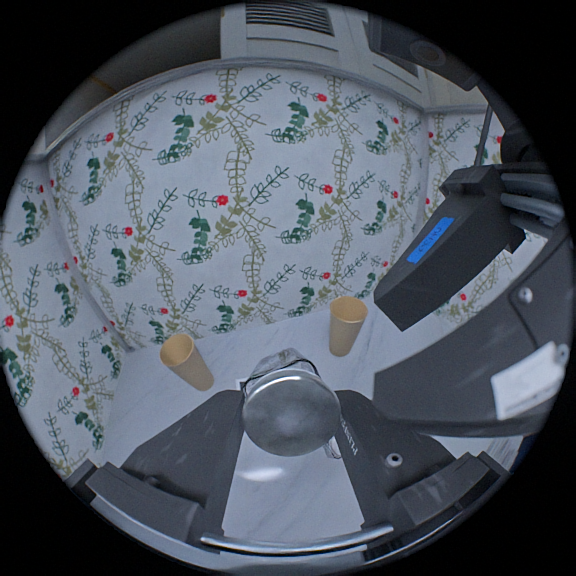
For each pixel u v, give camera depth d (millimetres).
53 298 164
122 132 147
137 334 439
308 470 210
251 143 267
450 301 415
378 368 384
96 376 261
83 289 276
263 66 149
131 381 357
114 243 279
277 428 61
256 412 63
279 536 88
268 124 247
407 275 59
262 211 362
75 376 184
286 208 371
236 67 139
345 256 488
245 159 285
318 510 134
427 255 53
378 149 317
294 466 219
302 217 393
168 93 136
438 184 340
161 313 428
